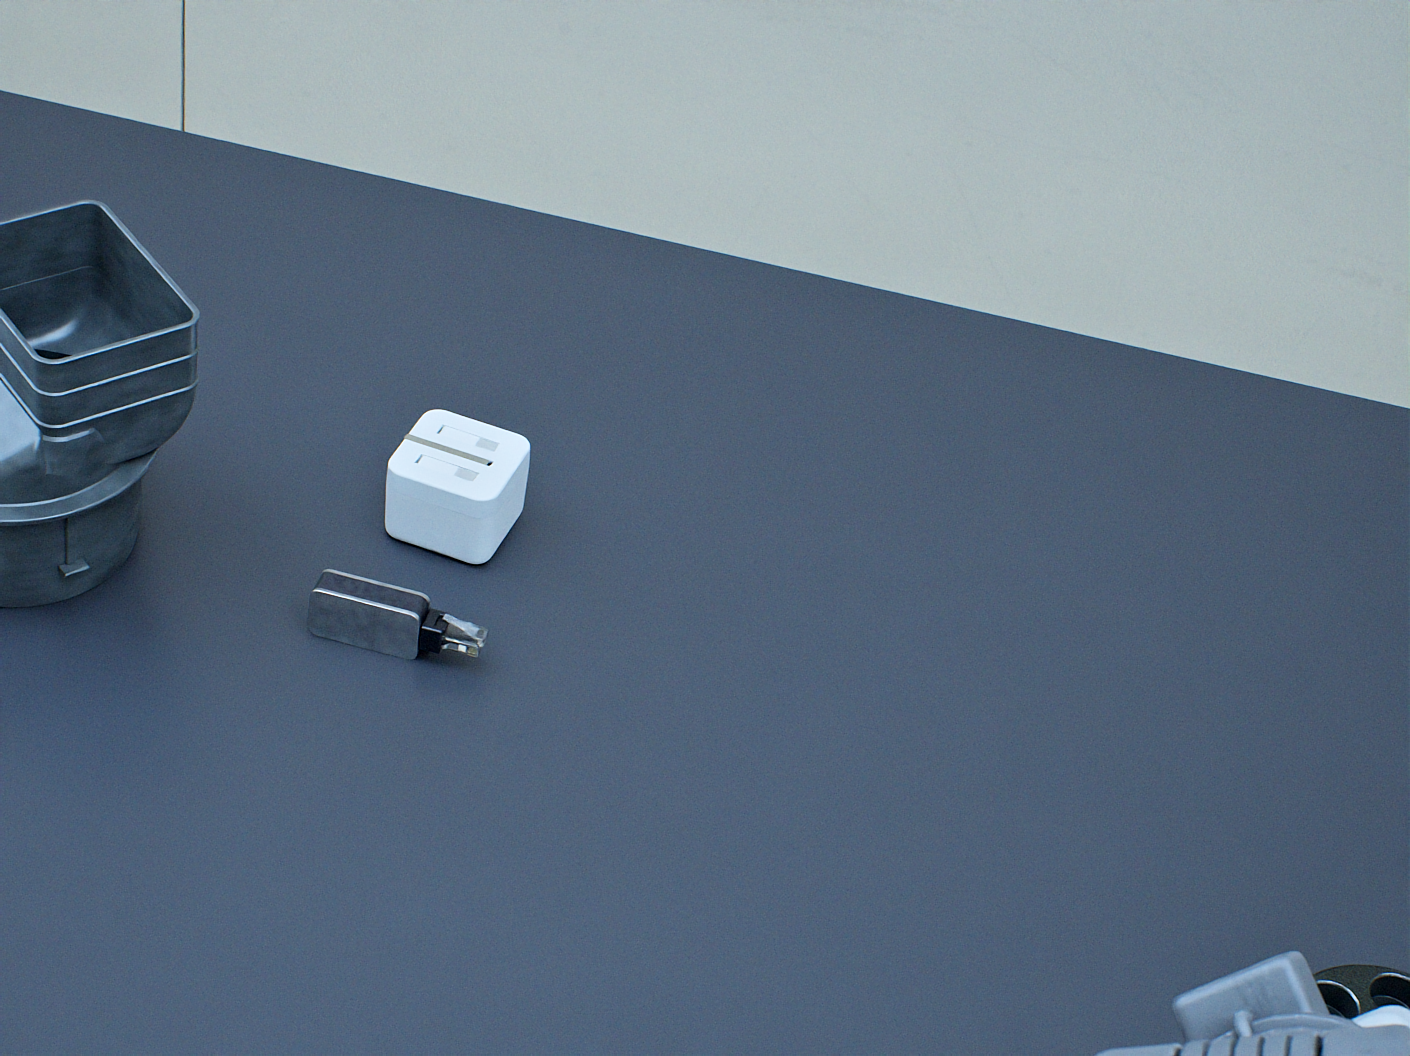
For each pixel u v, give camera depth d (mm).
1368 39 1351
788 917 1016
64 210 1102
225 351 1236
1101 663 1146
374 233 1321
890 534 1194
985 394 1281
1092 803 1082
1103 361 1312
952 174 1444
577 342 1273
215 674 1078
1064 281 1471
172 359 1058
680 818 1048
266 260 1294
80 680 1066
